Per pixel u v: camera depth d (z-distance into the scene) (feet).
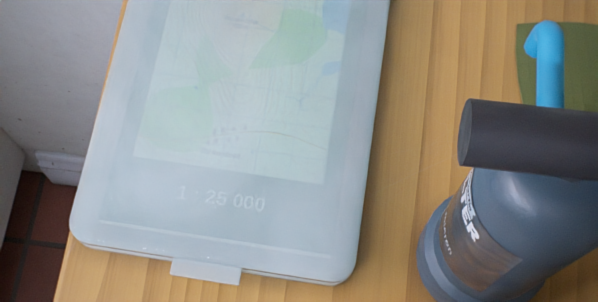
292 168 1.380
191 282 1.351
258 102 1.425
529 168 0.821
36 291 4.165
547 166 0.814
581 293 1.346
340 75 1.445
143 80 1.440
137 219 1.346
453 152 1.437
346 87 1.436
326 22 1.484
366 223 1.389
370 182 1.416
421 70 1.496
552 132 0.803
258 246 1.350
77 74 3.071
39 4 2.577
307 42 1.469
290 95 1.430
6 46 2.910
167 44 1.466
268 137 1.401
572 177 0.828
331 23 1.483
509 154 0.809
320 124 1.410
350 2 1.500
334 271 1.358
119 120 1.458
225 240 1.346
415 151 1.437
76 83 3.156
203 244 1.375
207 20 1.485
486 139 0.805
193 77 1.442
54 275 4.196
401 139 1.446
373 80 1.488
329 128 1.407
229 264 1.362
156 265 1.361
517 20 1.535
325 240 1.334
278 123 1.410
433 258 1.257
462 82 1.487
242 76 1.443
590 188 0.889
